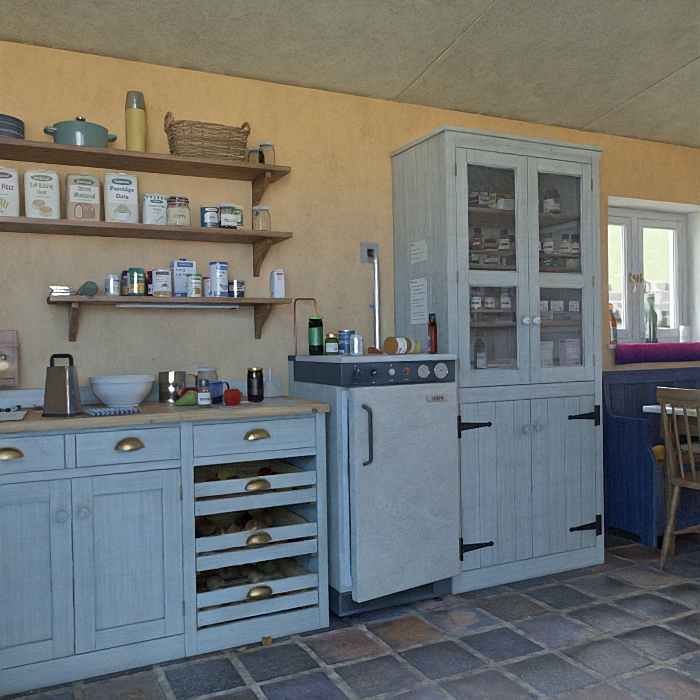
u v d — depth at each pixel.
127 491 2.397
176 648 2.472
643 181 4.221
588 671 2.333
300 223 3.246
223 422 2.543
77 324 2.824
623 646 2.512
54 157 2.683
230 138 2.873
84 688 2.273
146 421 2.399
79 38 2.730
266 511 3.073
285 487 2.815
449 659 2.434
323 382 2.849
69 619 2.317
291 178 3.226
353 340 2.769
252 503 2.594
